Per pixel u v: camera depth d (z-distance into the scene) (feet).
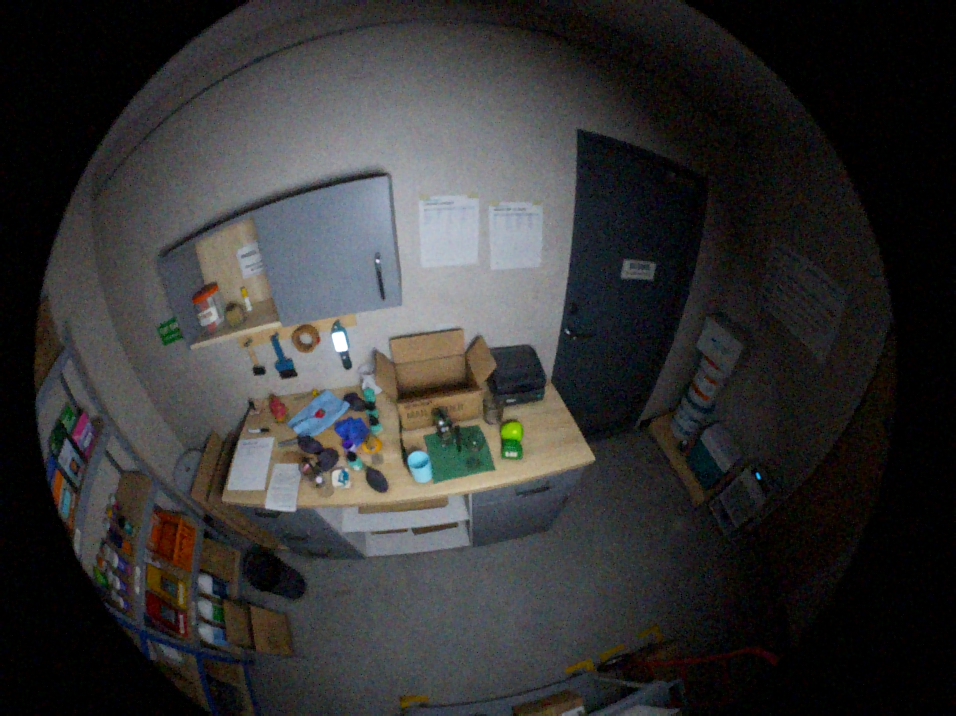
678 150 2.685
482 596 4.189
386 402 4.126
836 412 1.650
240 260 2.765
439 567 4.693
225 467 3.940
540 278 3.921
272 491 2.843
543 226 3.441
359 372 4.041
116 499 1.544
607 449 6.730
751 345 3.953
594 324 4.907
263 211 1.882
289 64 1.288
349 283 2.558
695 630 2.439
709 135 2.359
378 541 4.780
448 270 3.622
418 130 2.419
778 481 3.215
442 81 2.020
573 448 3.404
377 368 3.422
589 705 1.675
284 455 3.297
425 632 3.568
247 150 1.931
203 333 2.671
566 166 2.925
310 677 2.261
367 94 1.964
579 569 4.437
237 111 1.470
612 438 6.989
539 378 3.830
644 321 5.098
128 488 1.866
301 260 2.292
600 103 2.284
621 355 5.544
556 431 3.635
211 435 4.144
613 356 5.510
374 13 1.027
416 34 1.449
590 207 3.547
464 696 2.409
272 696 1.408
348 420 3.778
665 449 6.305
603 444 6.867
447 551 4.974
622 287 4.515
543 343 4.648
